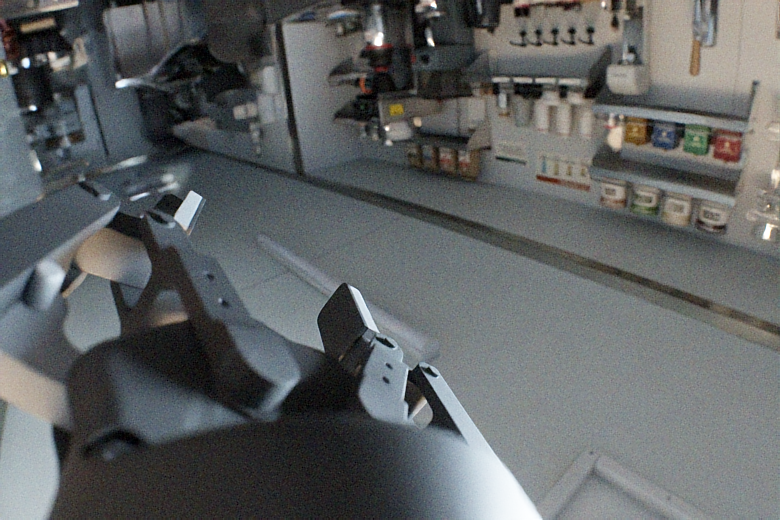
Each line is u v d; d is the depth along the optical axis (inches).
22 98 61.03
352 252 69.70
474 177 85.42
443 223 71.36
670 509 24.18
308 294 59.40
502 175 84.82
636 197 56.40
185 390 2.34
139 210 114.82
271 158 123.49
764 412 28.91
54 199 2.78
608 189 59.17
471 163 83.40
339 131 115.76
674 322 41.64
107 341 2.24
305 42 100.09
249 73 103.91
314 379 3.53
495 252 62.00
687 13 45.39
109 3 132.97
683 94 50.68
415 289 56.96
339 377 3.87
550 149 73.26
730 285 42.87
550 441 32.38
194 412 2.24
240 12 88.94
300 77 102.74
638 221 62.87
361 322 5.71
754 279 43.24
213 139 171.78
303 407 3.06
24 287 2.08
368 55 76.75
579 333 43.73
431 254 64.86
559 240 58.90
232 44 90.71
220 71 109.28
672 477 26.67
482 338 45.96
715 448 27.67
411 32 76.21
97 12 146.16
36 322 2.11
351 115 115.26
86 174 189.69
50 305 2.28
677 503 24.32
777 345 33.69
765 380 31.66
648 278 46.75
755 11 38.29
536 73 69.19
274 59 99.76
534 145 75.75
